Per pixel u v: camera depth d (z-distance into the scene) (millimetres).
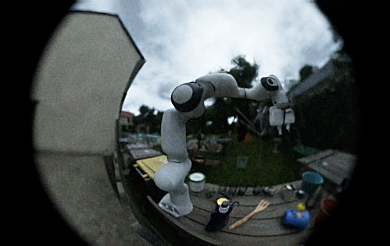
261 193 204
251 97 330
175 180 192
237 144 5024
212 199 301
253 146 3693
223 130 18905
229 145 5211
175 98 216
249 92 328
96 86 1041
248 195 244
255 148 3176
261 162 1589
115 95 1988
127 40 1524
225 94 279
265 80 203
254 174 1174
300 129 881
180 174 229
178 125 279
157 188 437
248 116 5380
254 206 133
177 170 236
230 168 1871
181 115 299
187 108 224
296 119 1093
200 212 193
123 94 2364
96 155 925
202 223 112
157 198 446
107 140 1563
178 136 271
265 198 145
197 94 218
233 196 286
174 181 186
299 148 591
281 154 1418
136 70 3493
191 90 211
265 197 152
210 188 435
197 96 219
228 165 2047
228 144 5659
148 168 559
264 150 2505
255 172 1221
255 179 973
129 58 2176
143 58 2912
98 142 1159
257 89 268
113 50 1138
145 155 896
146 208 368
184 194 227
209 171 1854
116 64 1637
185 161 304
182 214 170
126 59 2038
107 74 1385
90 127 916
